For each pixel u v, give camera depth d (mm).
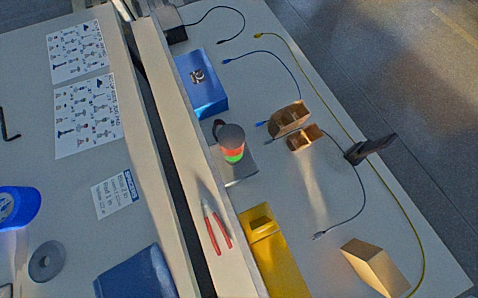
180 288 398
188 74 612
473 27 1826
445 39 1781
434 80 1619
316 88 686
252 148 610
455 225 1218
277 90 687
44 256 417
